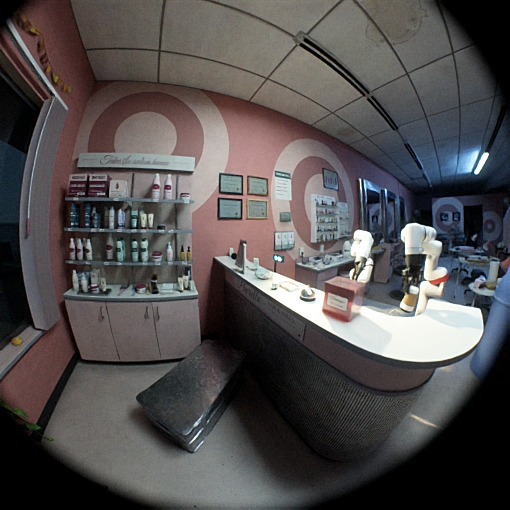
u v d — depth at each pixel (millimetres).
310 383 548
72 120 1038
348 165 2841
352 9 501
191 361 980
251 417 693
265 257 1989
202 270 1692
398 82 1019
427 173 3279
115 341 1026
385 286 2581
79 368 807
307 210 2288
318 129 2510
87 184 1127
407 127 1723
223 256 1761
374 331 360
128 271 1391
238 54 1196
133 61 1113
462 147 1404
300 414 528
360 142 2660
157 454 340
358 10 488
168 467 270
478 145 1040
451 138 1389
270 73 1438
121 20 632
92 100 1229
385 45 682
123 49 938
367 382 321
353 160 2951
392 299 2006
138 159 1403
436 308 322
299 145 2288
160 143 1553
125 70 1200
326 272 1853
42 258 698
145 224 1395
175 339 1236
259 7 683
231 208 1828
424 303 563
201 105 1726
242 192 1873
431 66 582
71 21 420
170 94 1582
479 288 486
